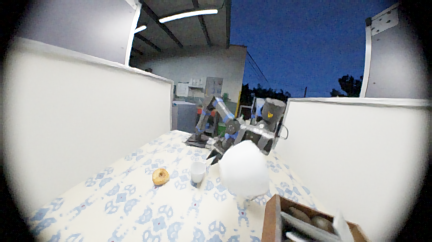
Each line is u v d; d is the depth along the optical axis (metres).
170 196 0.229
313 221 0.097
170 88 0.706
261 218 0.175
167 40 1.791
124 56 0.344
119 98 0.288
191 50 2.125
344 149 0.158
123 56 0.338
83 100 0.143
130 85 0.334
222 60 2.067
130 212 0.129
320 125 0.293
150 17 0.952
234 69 2.073
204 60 2.143
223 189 0.301
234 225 0.160
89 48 0.157
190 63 2.223
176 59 2.256
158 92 0.567
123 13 0.217
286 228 0.124
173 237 0.110
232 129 0.373
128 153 0.357
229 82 2.175
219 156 0.372
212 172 0.396
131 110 0.369
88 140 0.164
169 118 0.778
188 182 0.312
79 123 0.135
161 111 0.644
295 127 0.482
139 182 0.237
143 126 0.471
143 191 0.210
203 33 1.554
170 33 1.459
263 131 0.181
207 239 0.120
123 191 0.176
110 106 0.250
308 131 0.366
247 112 8.961
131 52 2.170
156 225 0.126
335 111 0.219
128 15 0.247
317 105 0.322
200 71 2.233
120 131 0.311
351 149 0.133
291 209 0.150
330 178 0.175
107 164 0.231
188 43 1.987
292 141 0.484
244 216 0.188
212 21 1.171
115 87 0.258
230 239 0.121
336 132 0.205
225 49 1.979
